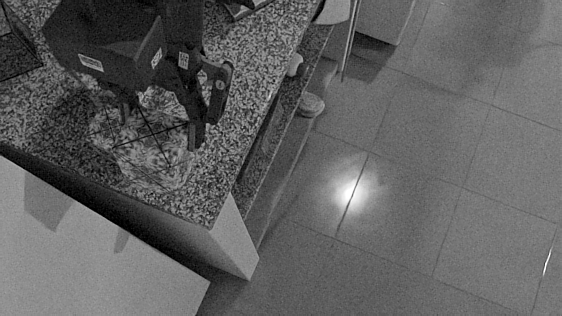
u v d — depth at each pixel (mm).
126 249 690
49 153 624
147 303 883
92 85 555
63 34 256
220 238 835
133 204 777
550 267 1498
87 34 258
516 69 1664
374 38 1685
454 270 1490
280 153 1510
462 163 1577
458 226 1525
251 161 1006
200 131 415
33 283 493
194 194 614
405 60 1666
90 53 262
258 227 1451
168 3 305
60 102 642
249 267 1346
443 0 1728
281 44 668
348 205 1537
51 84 648
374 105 1622
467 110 1623
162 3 304
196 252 1217
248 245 1171
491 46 1685
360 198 1542
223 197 622
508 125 1613
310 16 695
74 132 632
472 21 1708
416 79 1649
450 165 1575
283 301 1459
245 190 1063
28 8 676
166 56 356
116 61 263
